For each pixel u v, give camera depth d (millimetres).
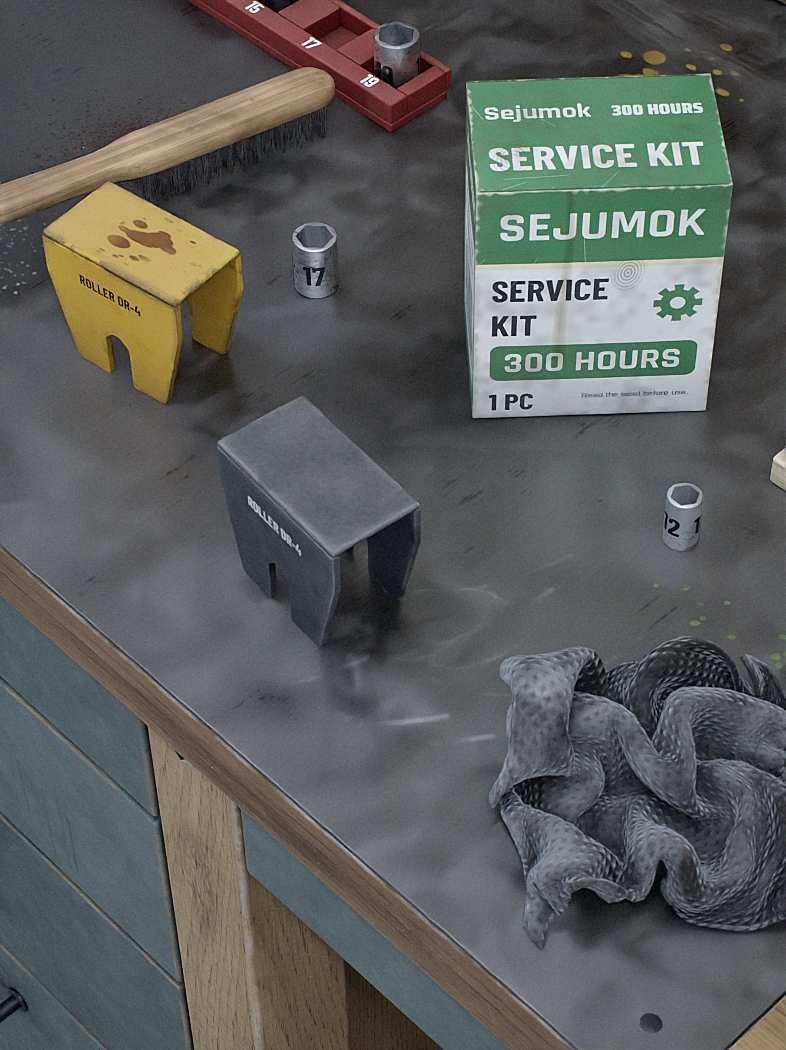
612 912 1024
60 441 1217
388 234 1321
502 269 1148
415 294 1288
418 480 1195
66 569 1159
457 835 1052
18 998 1711
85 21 1456
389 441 1214
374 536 1126
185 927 1355
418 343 1262
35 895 1548
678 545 1158
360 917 1150
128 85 1413
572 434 1216
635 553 1161
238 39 1442
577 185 1115
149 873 1352
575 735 1043
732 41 1434
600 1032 985
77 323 1239
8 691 1366
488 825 1055
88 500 1189
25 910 1585
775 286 1288
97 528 1176
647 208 1123
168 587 1150
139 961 1456
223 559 1162
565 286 1157
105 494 1192
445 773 1074
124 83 1414
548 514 1179
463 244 1314
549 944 1014
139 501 1188
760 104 1393
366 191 1346
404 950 1063
